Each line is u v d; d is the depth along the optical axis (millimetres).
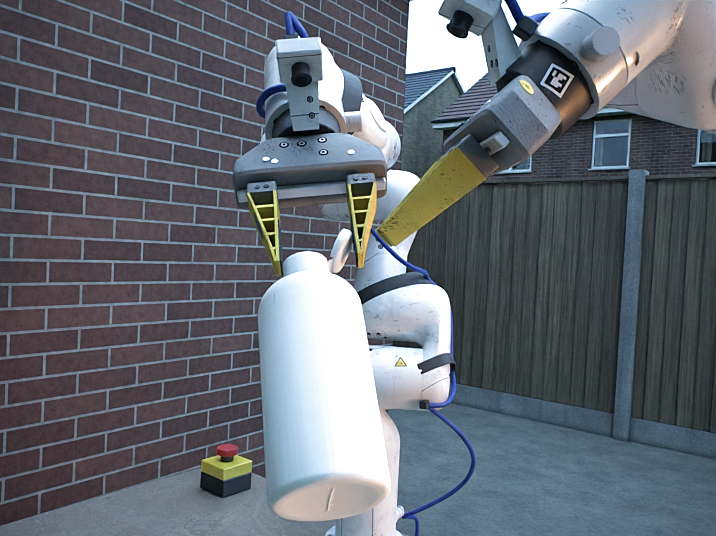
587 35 408
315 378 355
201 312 2472
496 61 430
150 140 2245
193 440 2477
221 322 2557
